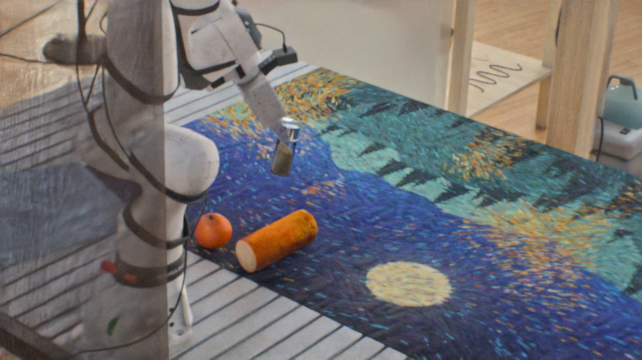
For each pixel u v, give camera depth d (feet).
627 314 8.048
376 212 9.092
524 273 8.436
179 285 7.581
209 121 10.323
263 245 8.256
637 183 9.643
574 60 10.985
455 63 13.992
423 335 7.757
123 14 4.245
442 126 10.407
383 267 8.436
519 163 9.865
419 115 10.579
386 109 10.660
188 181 7.073
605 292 8.267
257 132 10.176
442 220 9.026
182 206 7.313
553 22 15.456
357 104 10.727
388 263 8.483
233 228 8.815
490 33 18.918
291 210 9.071
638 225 9.069
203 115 10.427
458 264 8.506
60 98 4.108
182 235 7.560
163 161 4.622
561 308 8.080
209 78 8.156
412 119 10.504
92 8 4.119
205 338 7.660
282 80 11.123
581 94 11.056
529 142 10.203
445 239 8.792
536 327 7.880
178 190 7.136
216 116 10.412
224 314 7.882
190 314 7.780
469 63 14.029
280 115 8.664
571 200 9.363
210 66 8.104
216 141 10.005
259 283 8.205
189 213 8.977
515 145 10.144
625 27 19.356
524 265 8.526
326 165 9.712
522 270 8.469
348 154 9.891
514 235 8.876
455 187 9.475
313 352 7.564
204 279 8.229
